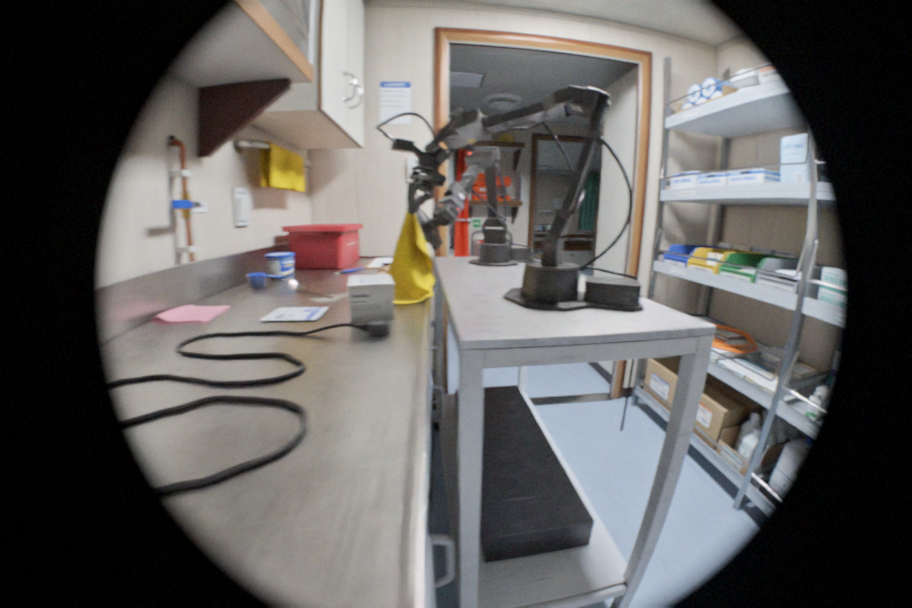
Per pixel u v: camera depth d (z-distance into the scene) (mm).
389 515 214
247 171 1017
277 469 249
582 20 1530
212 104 739
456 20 1481
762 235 1491
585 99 604
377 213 1648
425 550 194
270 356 465
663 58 1616
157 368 401
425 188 763
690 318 614
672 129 1709
